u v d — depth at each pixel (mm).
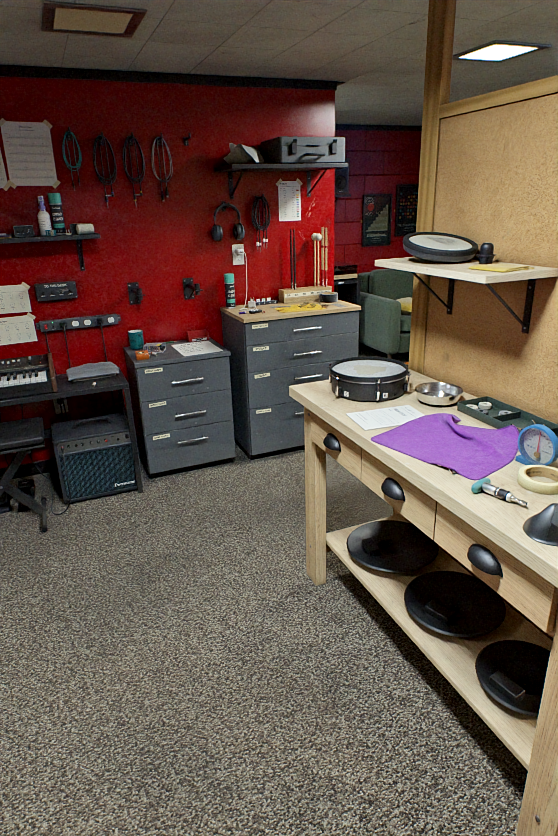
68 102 2689
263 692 1732
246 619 2038
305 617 2038
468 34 2314
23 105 2625
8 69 2553
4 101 2592
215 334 3354
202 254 3169
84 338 3073
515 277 1427
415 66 2848
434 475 1326
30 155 2699
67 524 2691
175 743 1577
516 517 1143
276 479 3058
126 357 3125
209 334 3339
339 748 1547
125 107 2787
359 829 1346
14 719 1669
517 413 1631
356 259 5429
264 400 3142
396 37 2321
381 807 1393
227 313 3181
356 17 2048
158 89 2817
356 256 5419
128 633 1990
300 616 2043
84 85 2691
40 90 2631
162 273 3119
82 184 2825
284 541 2498
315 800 1415
